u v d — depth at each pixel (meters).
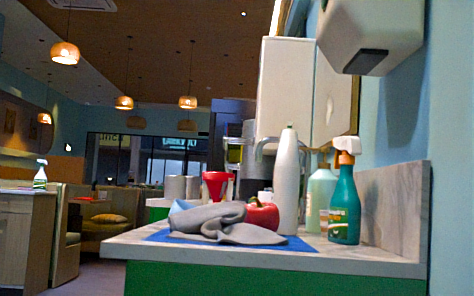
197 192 2.506
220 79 10.271
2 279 3.414
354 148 0.899
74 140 14.050
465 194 0.594
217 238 0.769
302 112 1.920
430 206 0.699
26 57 9.262
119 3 6.376
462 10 0.637
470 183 0.583
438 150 0.684
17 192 3.456
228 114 4.731
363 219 0.992
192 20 6.844
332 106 1.403
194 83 10.833
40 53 8.902
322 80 1.615
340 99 1.294
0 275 3.417
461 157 0.612
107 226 5.594
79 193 6.206
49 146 12.194
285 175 1.035
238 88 11.029
